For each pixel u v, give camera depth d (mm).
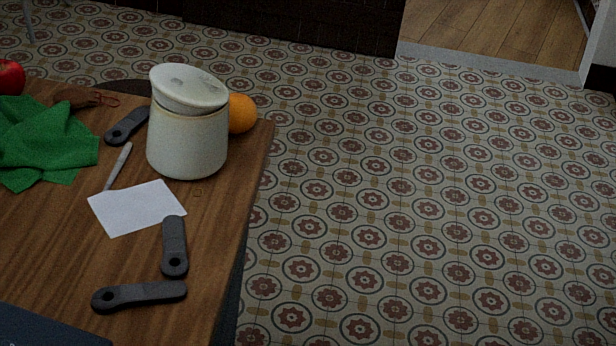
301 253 2605
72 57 3401
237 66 3564
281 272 2516
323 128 3253
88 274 1145
